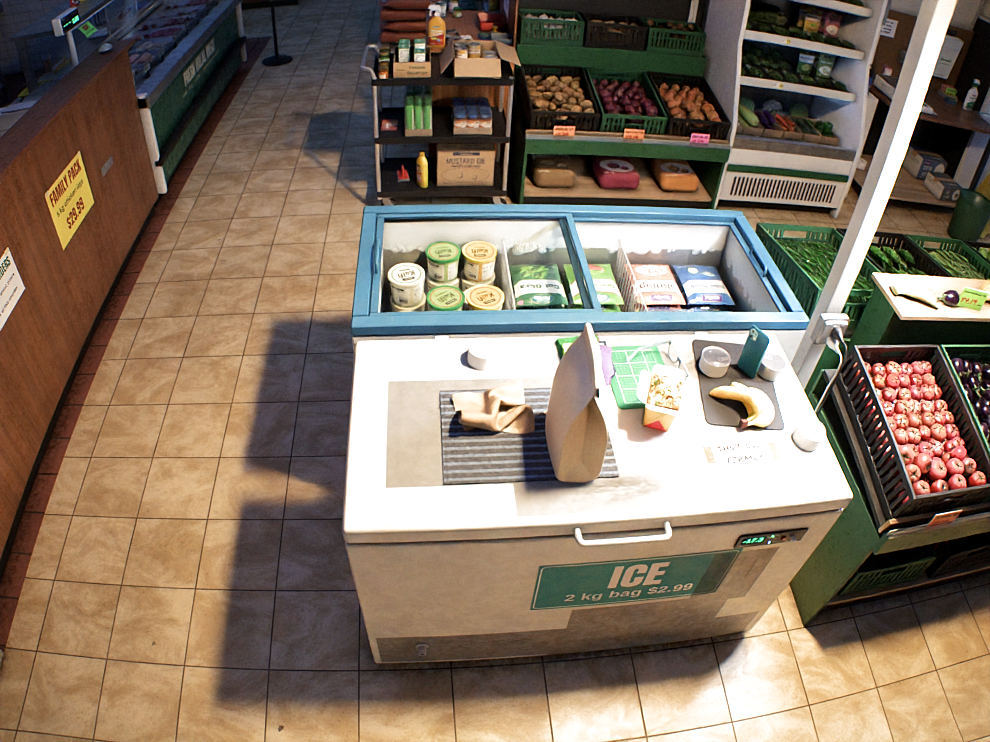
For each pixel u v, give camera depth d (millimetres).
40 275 2561
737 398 1800
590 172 4295
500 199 4034
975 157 4430
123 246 3462
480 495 1602
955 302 2036
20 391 2398
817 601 2192
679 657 2202
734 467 1690
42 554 2298
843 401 2108
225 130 4861
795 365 2124
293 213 4021
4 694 1878
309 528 2508
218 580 2319
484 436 1723
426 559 1630
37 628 2077
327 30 6681
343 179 4328
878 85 4125
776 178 4149
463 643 2017
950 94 4331
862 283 2448
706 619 2079
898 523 1806
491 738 1988
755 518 1638
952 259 2727
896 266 2657
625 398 1840
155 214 4000
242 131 4844
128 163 3458
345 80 5592
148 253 3701
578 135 3778
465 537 1564
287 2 7474
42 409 2580
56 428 2749
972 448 1910
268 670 2097
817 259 2580
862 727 1977
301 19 7017
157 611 2202
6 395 2288
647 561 1739
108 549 2355
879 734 1952
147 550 2374
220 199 4128
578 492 1620
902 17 4020
